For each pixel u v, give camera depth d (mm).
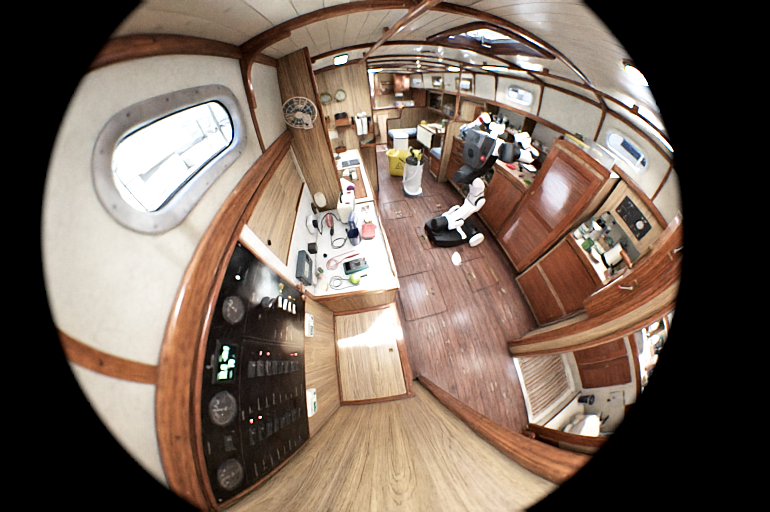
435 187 2606
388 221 2226
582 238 675
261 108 459
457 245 1775
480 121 1215
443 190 2531
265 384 276
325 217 1121
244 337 281
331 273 914
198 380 134
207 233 248
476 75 1417
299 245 781
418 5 177
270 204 571
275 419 236
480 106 1627
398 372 790
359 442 306
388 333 959
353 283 822
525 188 1104
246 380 230
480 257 1662
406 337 1282
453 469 112
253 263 389
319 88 1418
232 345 235
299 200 889
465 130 1138
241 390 204
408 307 1461
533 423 420
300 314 589
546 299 943
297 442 248
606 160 348
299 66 527
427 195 2490
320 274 873
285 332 450
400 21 282
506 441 111
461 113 2211
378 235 1051
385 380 768
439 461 153
